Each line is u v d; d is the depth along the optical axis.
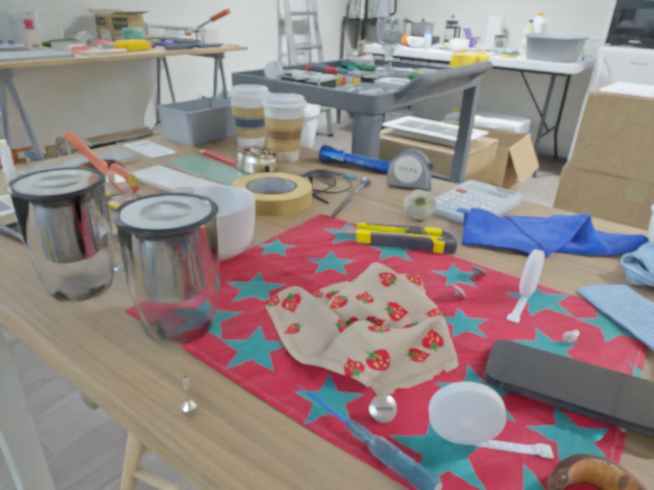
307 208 0.770
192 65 3.131
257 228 0.698
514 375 0.417
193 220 0.411
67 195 0.455
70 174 0.507
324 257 0.625
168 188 0.809
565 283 0.589
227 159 0.961
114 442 1.262
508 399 0.411
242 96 0.994
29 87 2.406
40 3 2.335
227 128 1.120
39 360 1.529
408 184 0.859
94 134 2.745
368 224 0.682
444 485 0.336
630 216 1.409
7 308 0.504
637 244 0.666
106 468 1.192
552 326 0.507
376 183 0.886
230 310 0.513
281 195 0.747
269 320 0.500
